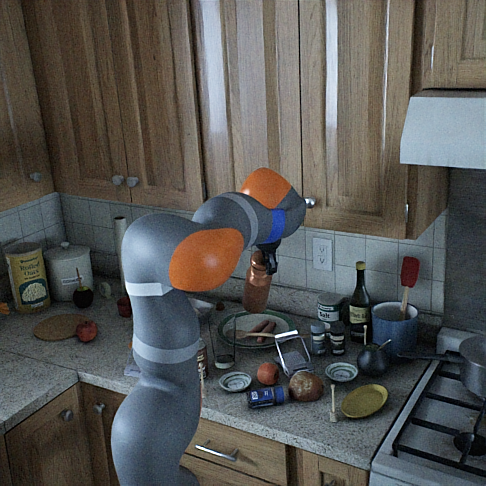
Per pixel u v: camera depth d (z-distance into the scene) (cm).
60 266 259.7
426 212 186.3
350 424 183.4
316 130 182.5
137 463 141.4
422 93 162.3
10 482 206.9
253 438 192.4
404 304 213.7
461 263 207.9
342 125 178.4
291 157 188.9
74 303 263.5
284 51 179.7
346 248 226.2
